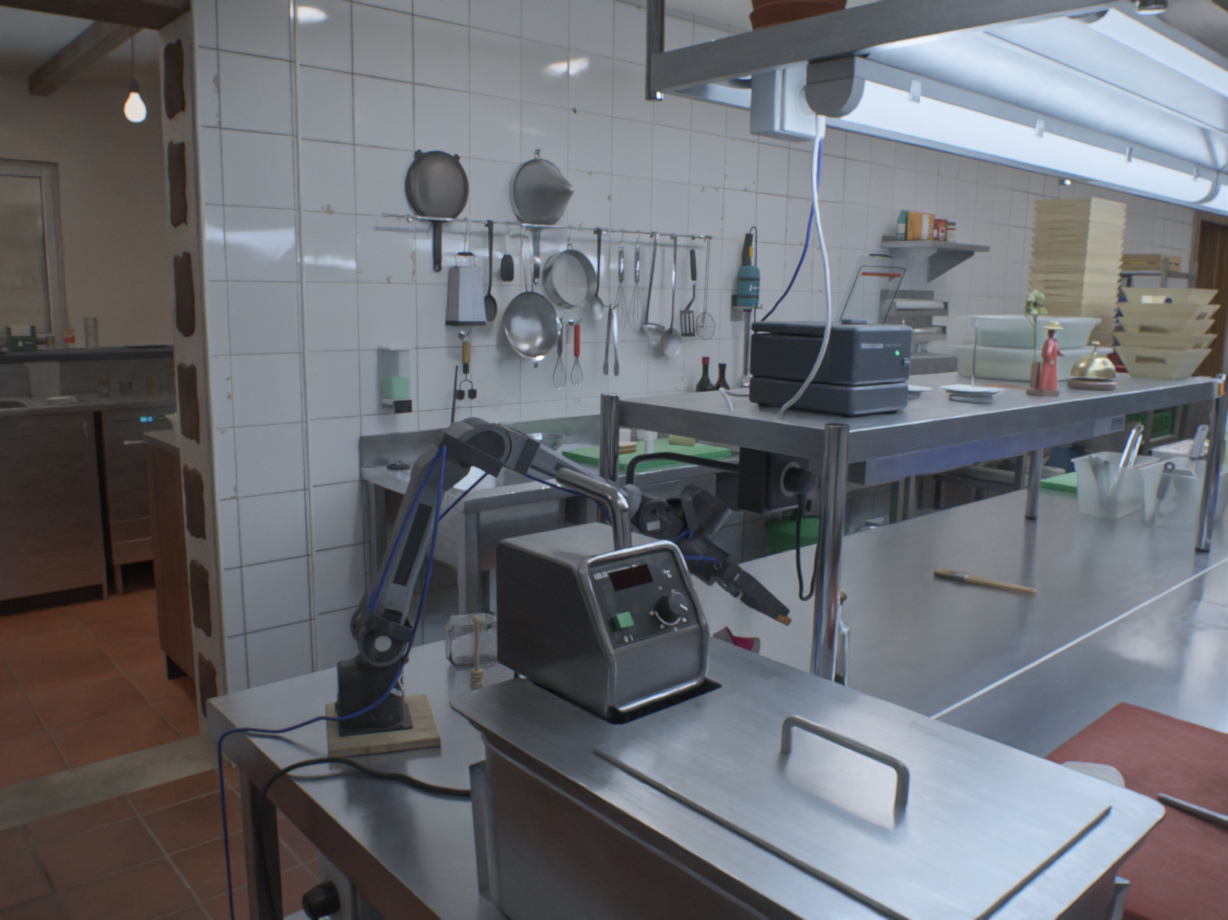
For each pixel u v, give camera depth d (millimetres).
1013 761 796
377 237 2942
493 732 840
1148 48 957
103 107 6596
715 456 3300
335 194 2833
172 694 3344
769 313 1461
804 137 1252
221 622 2786
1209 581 2023
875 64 1044
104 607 4230
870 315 4713
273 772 1197
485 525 2734
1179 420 6496
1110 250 2281
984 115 1211
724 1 3491
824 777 757
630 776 765
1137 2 800
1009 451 1838
